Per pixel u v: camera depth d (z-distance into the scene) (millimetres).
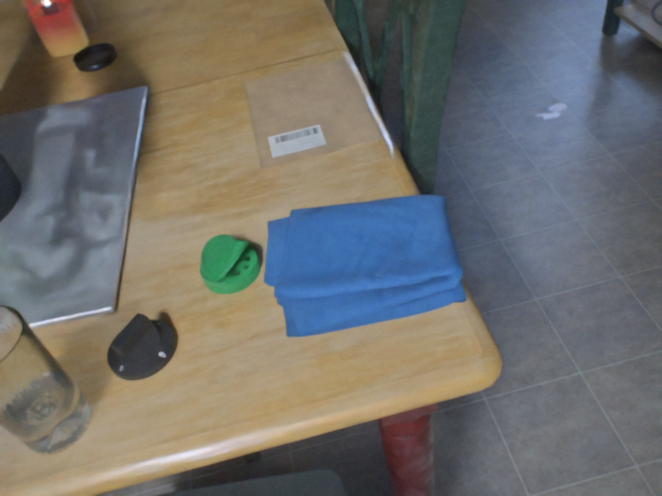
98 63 1059
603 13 2457
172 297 653
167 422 545
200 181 792
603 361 1362
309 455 1310
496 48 2389
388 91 2286
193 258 691
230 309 629
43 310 654
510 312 1493
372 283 595
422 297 589
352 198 723
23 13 1320
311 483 790
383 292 597
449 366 542
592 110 2016
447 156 1959
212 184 784
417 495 832
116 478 524
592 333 1417
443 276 598
